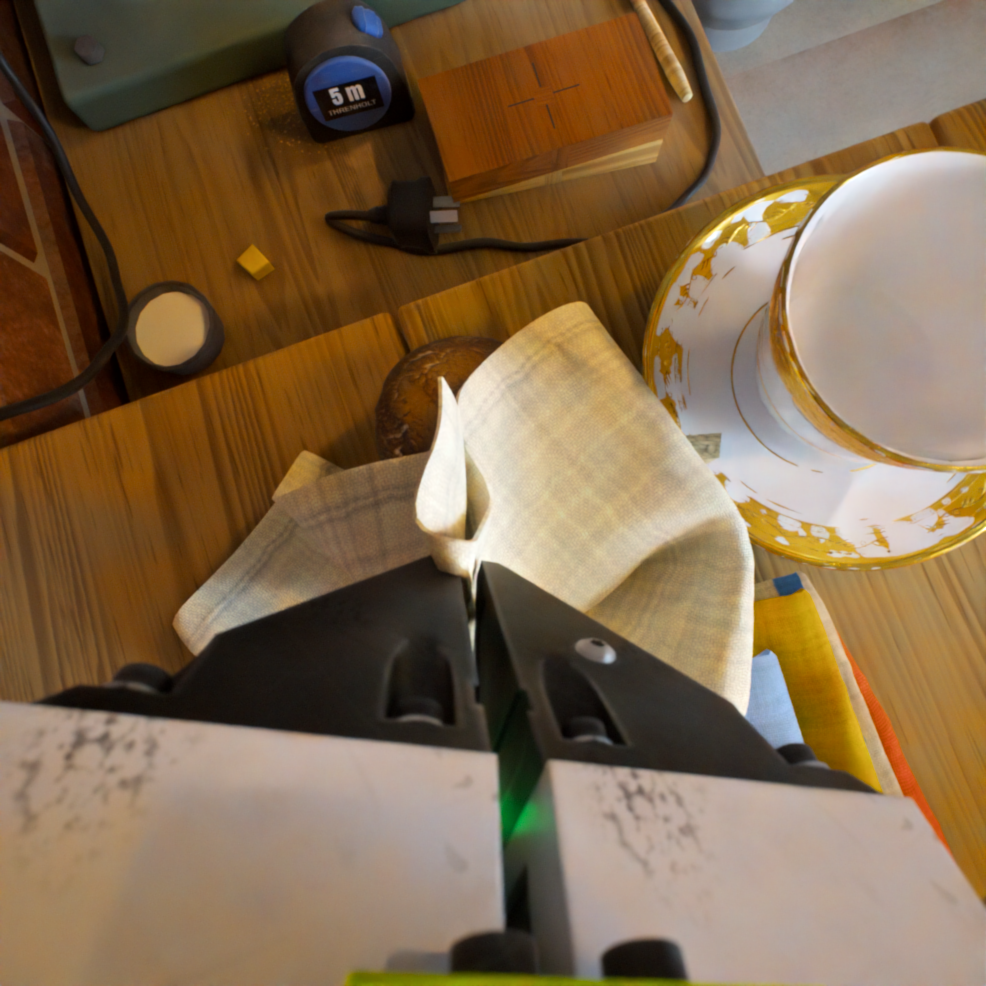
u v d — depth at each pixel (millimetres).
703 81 375
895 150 206
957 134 206
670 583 175
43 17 369
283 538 198
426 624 82
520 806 61
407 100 367
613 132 339
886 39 1143
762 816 55
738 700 153
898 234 160
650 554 171
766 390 165
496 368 161
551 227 376
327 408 204
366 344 206
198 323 363
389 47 338
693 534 162
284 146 388
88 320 380
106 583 201
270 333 376
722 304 188
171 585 200
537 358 165
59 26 368
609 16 388
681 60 383
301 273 379
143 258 384
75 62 365
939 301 170
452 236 377
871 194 146
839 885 52
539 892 51
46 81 399
